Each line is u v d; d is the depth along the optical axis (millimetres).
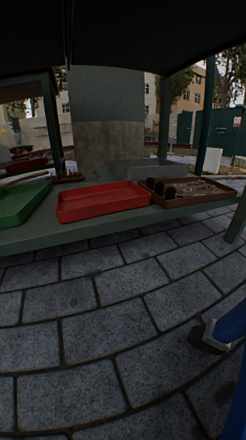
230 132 3515
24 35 168
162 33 217
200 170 997
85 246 464
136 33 225
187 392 139
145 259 416
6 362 164
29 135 4852
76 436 88
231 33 155
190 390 141
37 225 255
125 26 198
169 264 387
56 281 346
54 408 119
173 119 5803
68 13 132
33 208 309
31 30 159
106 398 141
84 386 155
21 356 181
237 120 3125
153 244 465
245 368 61
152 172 503
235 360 163
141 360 193
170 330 240
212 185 407
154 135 6083
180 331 232
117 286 335
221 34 170
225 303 267
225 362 166
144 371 177
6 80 445
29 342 207
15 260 399
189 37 215
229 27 139
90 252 442
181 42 243
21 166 747
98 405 131
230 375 144
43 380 154
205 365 170
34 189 449
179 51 290
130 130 989
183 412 114
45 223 261
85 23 178
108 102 823
